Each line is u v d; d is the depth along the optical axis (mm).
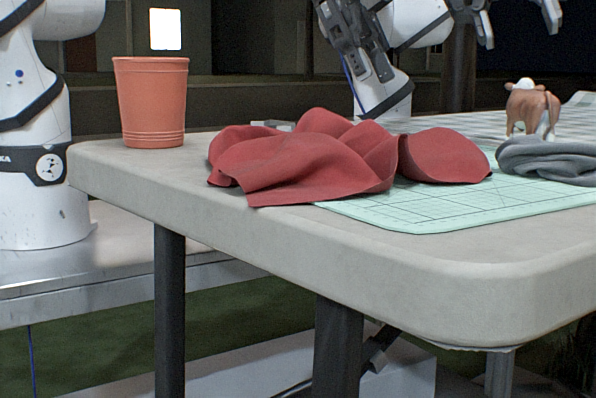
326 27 815
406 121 1033
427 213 447
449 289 350
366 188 479
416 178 544
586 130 958
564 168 561
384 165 527
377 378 1240
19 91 853
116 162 656
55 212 904
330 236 413
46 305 787
